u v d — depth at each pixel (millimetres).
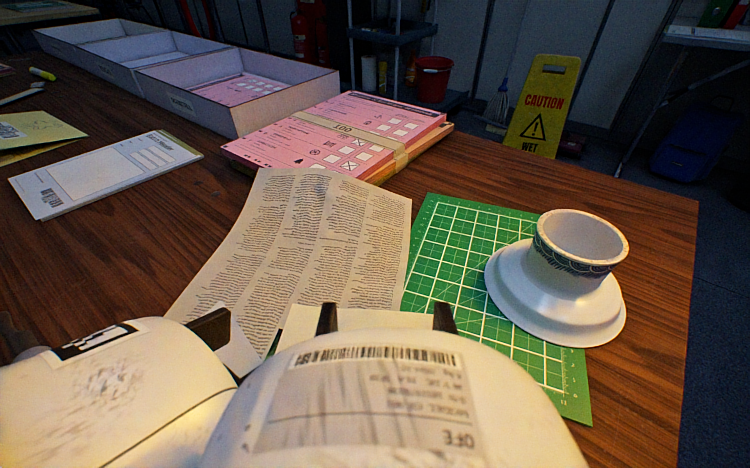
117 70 723
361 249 353
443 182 460
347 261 344
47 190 441
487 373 60
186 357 104
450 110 2560
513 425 51
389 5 2446
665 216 401
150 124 613
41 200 423
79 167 486
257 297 311
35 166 500
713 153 1692
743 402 962
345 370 57
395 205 399
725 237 1494
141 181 462
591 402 240
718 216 1607
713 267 1358
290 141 477
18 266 345
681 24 1537
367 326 283
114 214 410
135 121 624
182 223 396
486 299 306
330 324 90
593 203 421
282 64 747
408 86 2578
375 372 56
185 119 630
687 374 1025
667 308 301
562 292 274
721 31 1399
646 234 376
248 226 383
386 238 364
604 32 1951
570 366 258
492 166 492
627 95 2037
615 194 436
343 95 619
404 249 356
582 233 295
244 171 476
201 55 754
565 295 274
